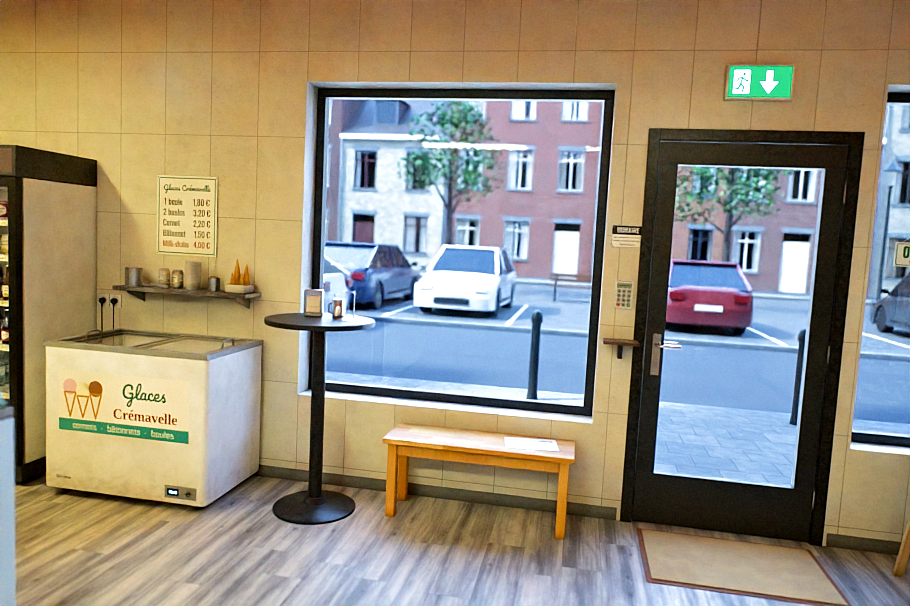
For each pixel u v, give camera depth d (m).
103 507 3.541
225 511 3.569
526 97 3.791
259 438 4.101
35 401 3.805
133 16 4.042
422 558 3.153
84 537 3.190
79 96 4.154
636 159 3.550
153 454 3.520
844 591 3.044
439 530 3.470
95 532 3.248
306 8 3.831
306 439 4.041
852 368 3.427
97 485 3.601
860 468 3.457
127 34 4.059
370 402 3.944
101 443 3.575
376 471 3.971
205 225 4.050
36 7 4.163
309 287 4.098
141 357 3.488
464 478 3.870
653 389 3.626
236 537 3.272
